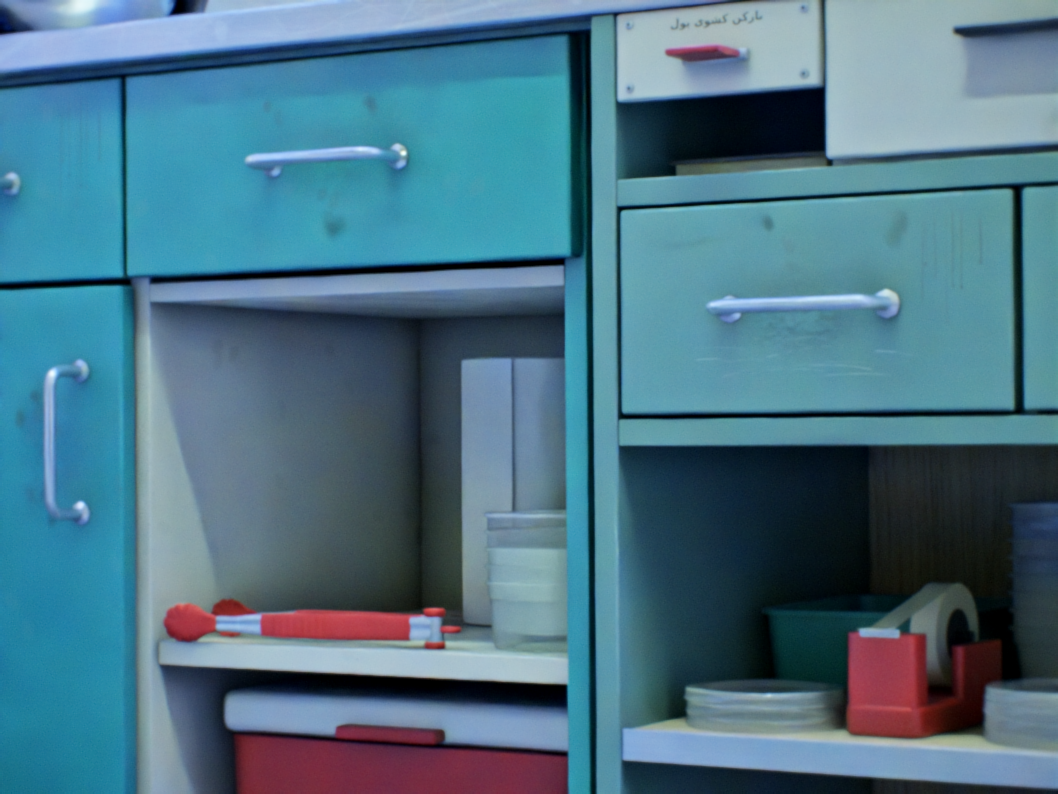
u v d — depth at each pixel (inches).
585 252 69.88
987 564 80.66
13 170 79.17
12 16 80.23
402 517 89.50
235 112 74.90
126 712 76.98
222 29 74.28
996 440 62.61
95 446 77.46
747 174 66.04
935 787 81.49
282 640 77.30
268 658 75.52
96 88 77.54
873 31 64.26
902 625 72.17
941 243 63.28
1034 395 62.05
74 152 77.95
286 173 73.96
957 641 68.93
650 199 67.46
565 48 69.33
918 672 65.45
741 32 66.07
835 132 64.76
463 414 83.03
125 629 76.99
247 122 74.68
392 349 89.08
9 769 79.08
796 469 77.83
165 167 76.19
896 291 63.87
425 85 71.59
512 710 73.83
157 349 77.78
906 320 63.73
